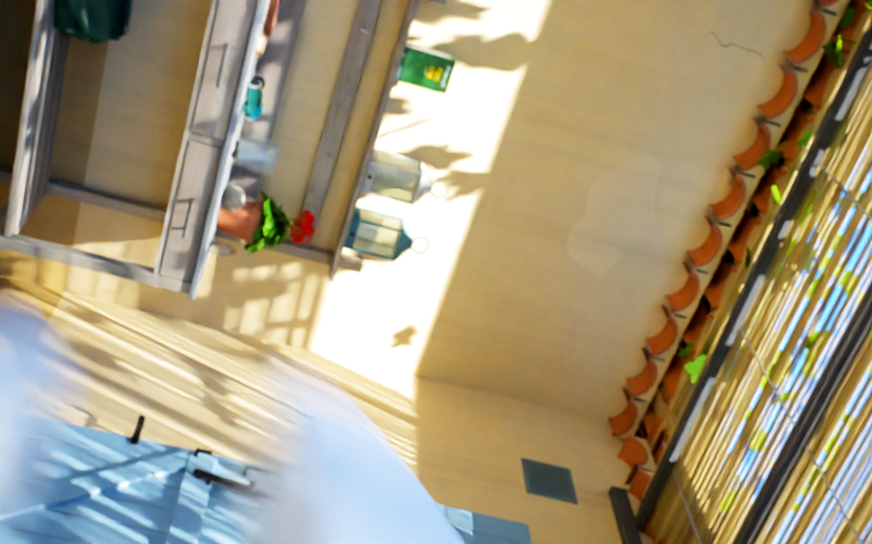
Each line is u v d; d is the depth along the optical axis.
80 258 3.545
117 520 3.139
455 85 3.826
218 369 4.026
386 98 3.660
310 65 3.778
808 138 3.449
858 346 2.828
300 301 4.222
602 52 3.786
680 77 3.837
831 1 3.616
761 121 3.924
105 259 3.571
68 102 3.818
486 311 4.267
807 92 3.787
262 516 0.076
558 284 4.219
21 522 3.029
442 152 3.945
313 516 0.065
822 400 2.906
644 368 4.415
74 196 3.933
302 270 4.158
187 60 3.758
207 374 3.979
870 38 3.087
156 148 3.907
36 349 0.071
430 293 4.222
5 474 0.073
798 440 2.967
